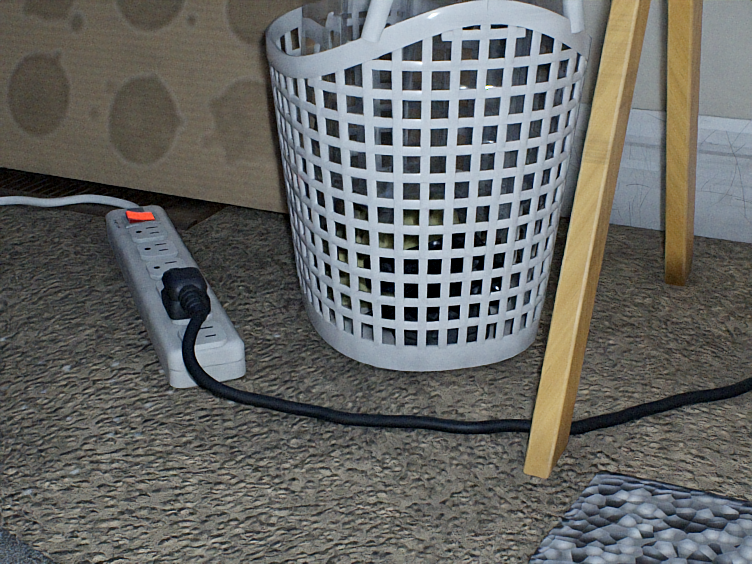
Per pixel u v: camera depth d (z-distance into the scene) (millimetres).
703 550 520
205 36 982
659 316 788
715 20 883
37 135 1067
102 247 919
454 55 600
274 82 723
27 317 790
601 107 598
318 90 640
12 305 810
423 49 597
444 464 608
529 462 599
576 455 616
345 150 644
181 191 1006
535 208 671
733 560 513
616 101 594
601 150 596
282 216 990
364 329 758
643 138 931
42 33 1054
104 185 1065
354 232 670
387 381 698
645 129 930
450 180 638
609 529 535
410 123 619
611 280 850
